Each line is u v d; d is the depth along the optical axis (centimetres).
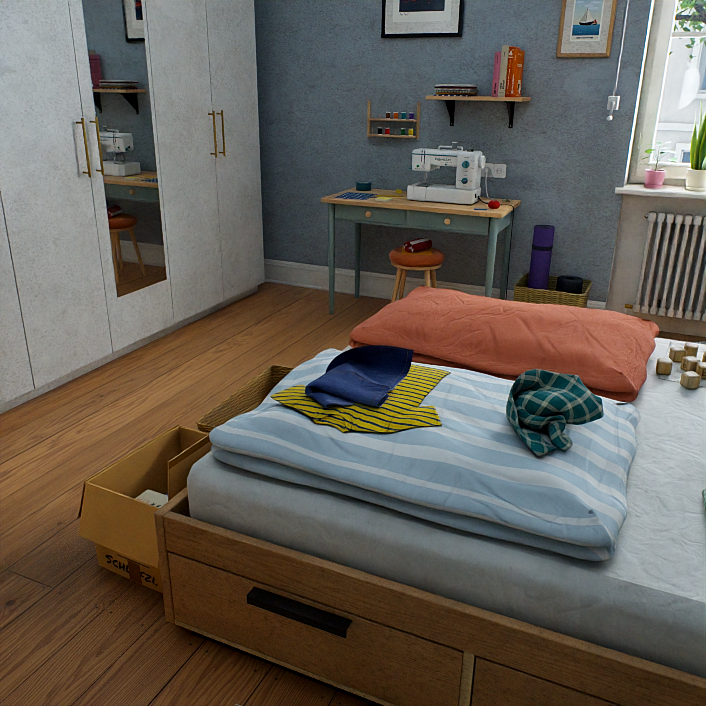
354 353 194.0
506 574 140.3
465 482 149.6
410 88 421.2
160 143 363.4
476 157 384.7
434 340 233.7
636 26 361.3
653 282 410.8
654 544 144.6
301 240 488.7
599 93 378.9
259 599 161.2
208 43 385.7
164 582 179.3
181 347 384.5
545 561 139.5
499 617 139.6
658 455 179.3
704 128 368.5
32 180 294.7
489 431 165.2
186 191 389.2
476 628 141.2
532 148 403.0
